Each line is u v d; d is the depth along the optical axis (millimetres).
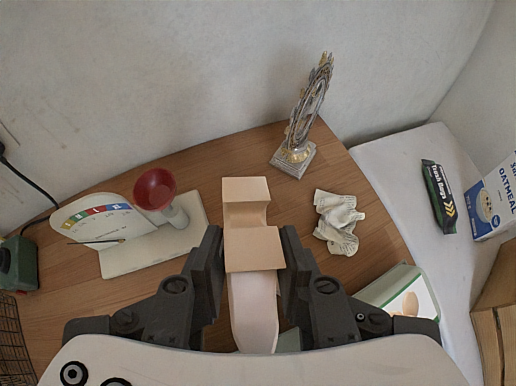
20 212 218
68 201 269
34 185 188
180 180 297
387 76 350
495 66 258
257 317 96
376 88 376
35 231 235
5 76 70
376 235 269
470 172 429
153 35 156
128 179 294
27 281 165
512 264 209
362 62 297
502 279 215
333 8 192
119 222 196
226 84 256
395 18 215
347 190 300
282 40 223
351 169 319
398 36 253
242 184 116
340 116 424
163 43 170
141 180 183
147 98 220
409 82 390
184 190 289
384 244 262
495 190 269
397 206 363
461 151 467
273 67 259
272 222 273
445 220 314
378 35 246
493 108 342
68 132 190
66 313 185
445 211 317
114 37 135
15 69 76
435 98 512
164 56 184
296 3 177
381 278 207
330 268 247
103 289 214
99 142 233
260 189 114
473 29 225
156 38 161
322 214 280
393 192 378
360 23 220
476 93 388
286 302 79
